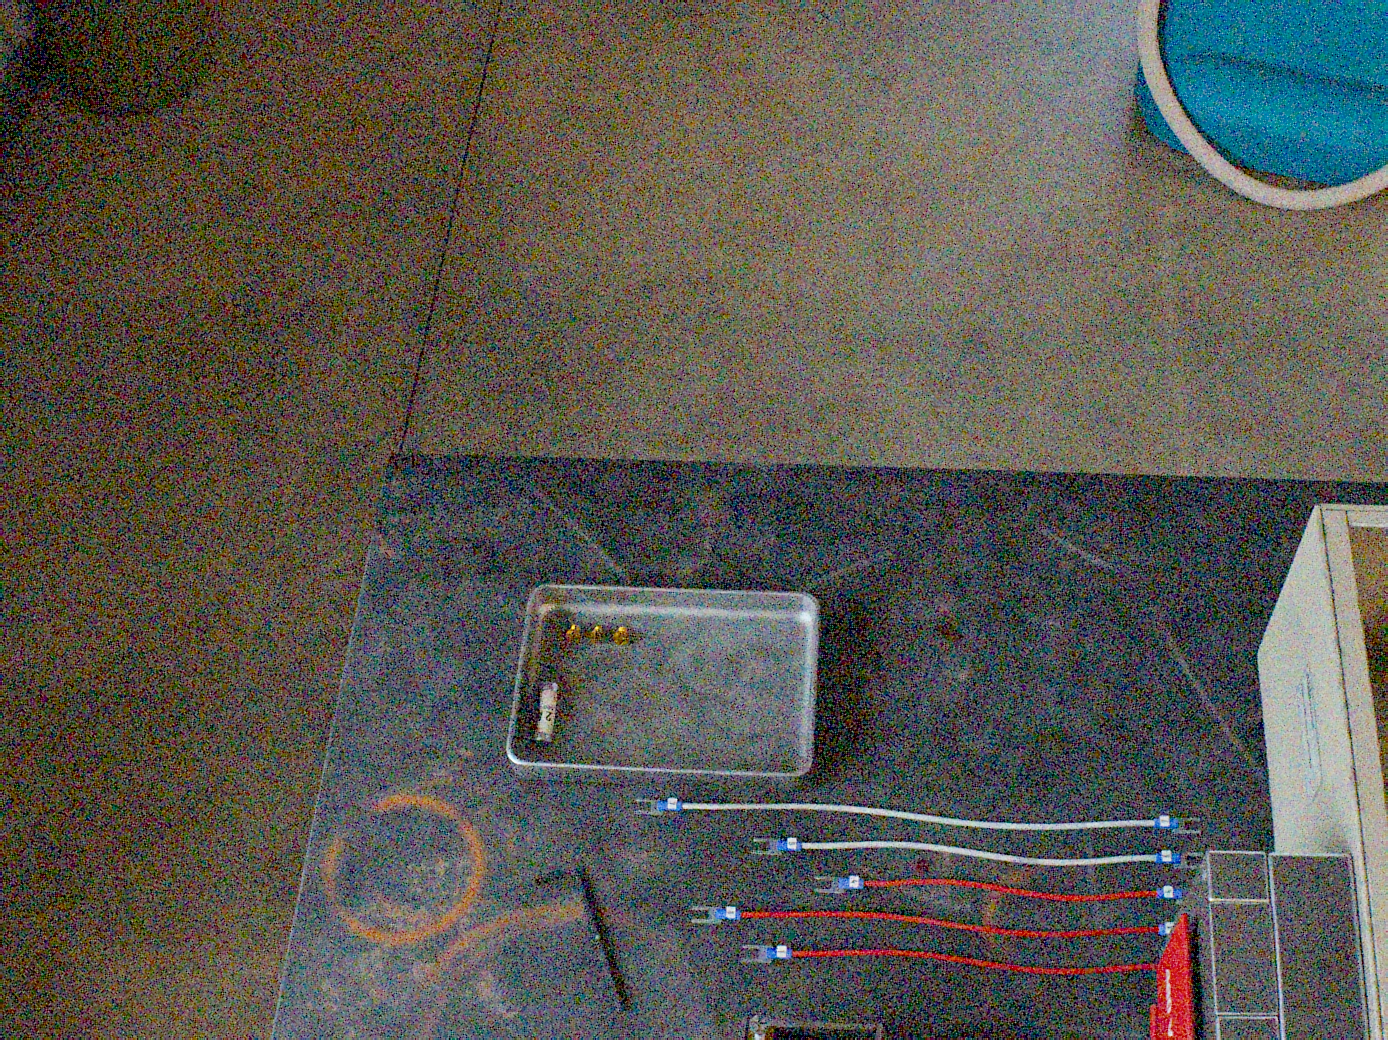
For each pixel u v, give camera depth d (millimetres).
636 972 944
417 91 2619
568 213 2455
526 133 2552
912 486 1113
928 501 1106
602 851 985
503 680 1051
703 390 2264
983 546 1084
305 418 2276
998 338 2285
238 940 1875
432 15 2718
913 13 2656
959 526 1094
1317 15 2181
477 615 1077
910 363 2270
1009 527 1091
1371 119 2312
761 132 2525
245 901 1901
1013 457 2178
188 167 2559
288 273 2424
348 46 2689
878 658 1045
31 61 2652
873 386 2252
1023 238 2382
